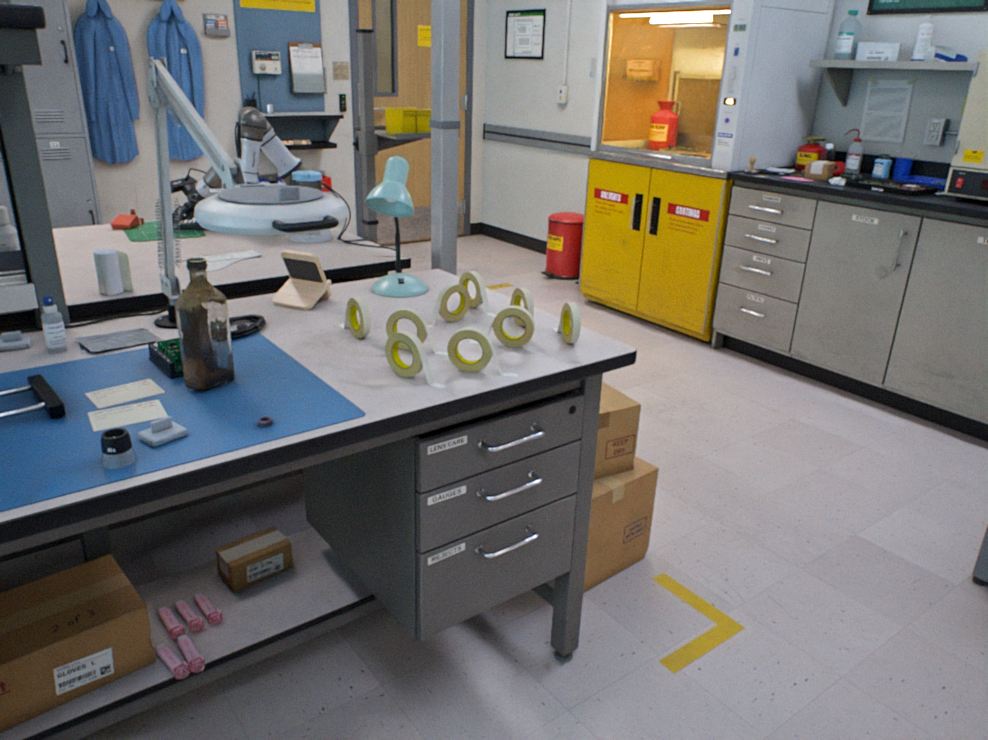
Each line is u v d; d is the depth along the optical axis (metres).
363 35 2.205
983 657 1.904
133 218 2.463
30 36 1.164
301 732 1.631
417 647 1.878
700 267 3.863
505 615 1.996
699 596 2.092
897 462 2.853
